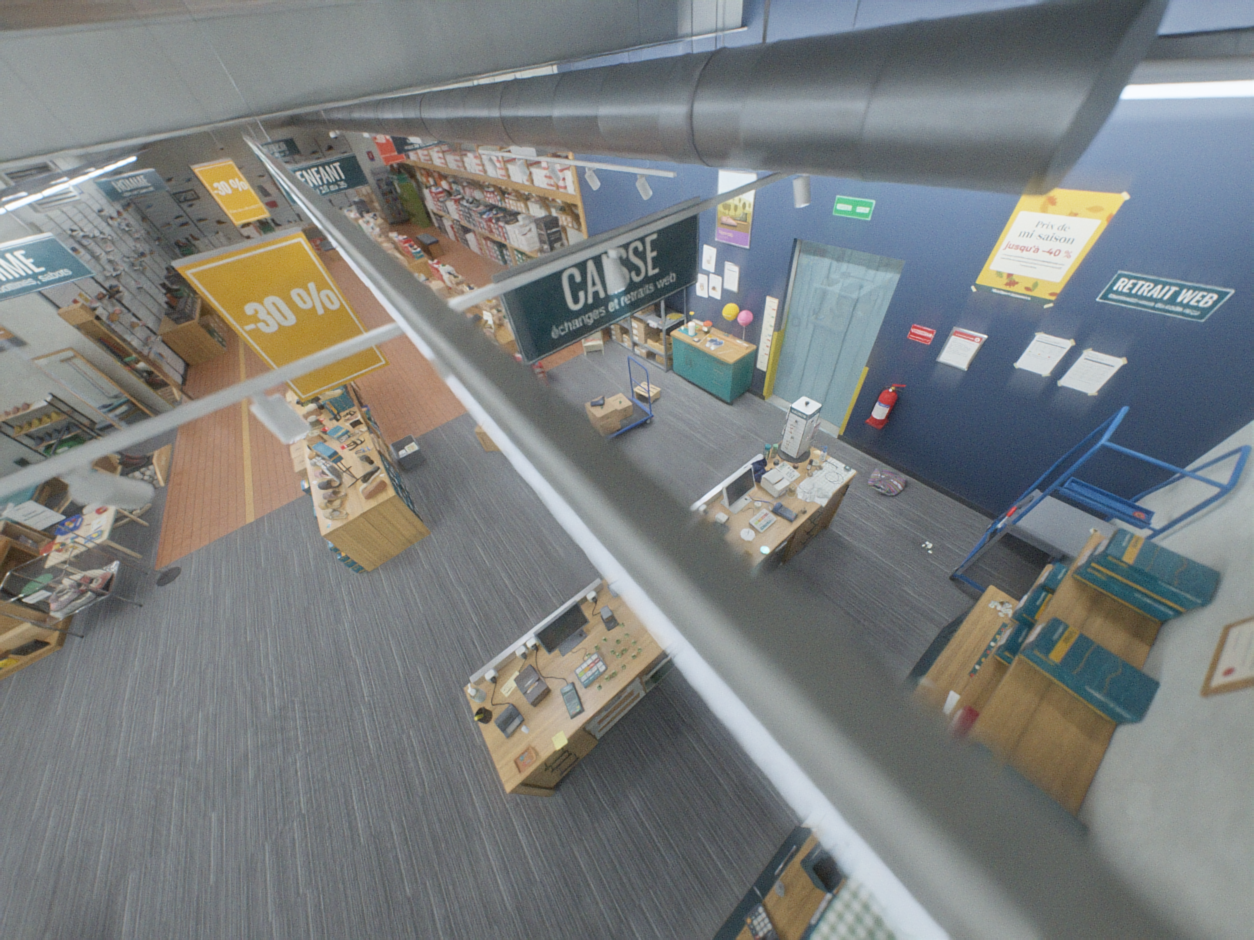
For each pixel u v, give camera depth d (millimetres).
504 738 2436
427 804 2987
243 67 1998
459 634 3869
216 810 3128
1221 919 863
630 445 5403
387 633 3970
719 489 3432
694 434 5393
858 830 231
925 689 2354
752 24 3384
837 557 3925
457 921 2552
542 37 2664
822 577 3805
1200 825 1032
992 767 206
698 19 3215
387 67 2301
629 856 2658
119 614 4539
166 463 6424
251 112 2088
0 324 5890
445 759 3170
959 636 2524
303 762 3281
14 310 5908
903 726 222
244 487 5823
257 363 8676
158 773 3361
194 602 4523
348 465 4626
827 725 227
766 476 3406
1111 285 2570
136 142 1883
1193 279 2314
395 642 3895
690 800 2814
